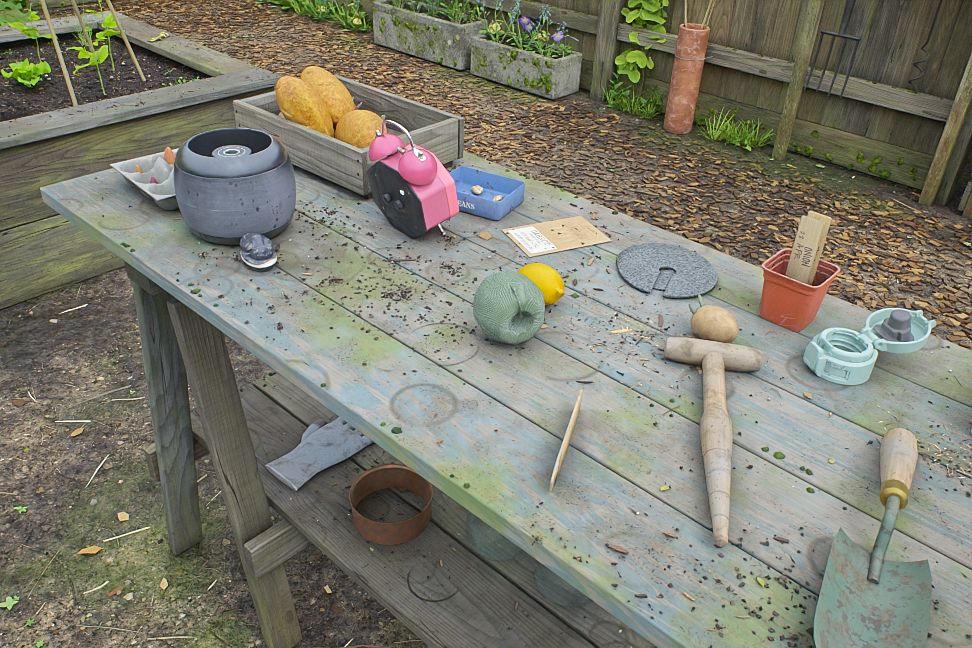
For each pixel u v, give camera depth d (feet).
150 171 3.787
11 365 6.799
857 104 10.922
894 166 10.901
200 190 3.220
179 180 3.267
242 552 4.275
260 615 4.478
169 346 4.170
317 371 2.712
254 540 4.192
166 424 4.473
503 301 2.738
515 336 2.799
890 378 2.820
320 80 4.162
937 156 10.080
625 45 12.992
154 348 4.101
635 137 12.008
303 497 4.356
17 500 5.565
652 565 2.088
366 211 3.741
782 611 1.986
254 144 3.516
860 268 8.945
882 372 2.848
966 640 1.939
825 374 2.791
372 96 4.459
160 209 3.667
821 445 2.509
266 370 6.901
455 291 3.181
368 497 4.376
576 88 13.588
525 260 3.416
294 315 2.989
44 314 7.462
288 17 17.250
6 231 7.255
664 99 12.876
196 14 17.030
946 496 2.345
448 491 2.351
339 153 3.778
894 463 2.279
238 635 4.758
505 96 13.430
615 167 11.056
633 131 12.288
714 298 3.222
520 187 3.812
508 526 2.209
